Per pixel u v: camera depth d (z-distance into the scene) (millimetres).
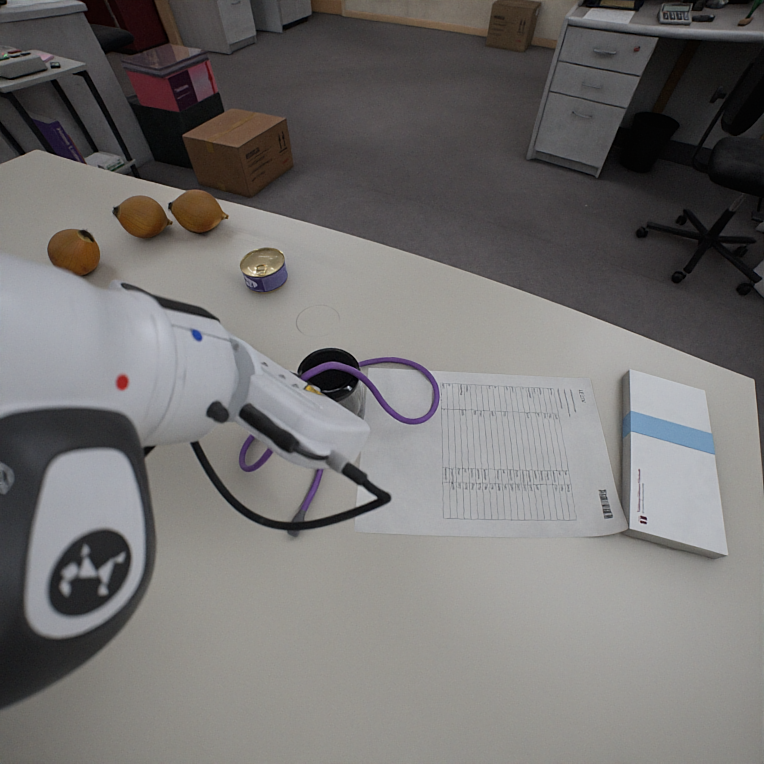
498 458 459
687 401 481
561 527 414
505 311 590
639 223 2024
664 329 1585
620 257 1845
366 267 638
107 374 162
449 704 325
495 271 1749
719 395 512
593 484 441
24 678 124
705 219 2082
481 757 304
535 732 313
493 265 1772
